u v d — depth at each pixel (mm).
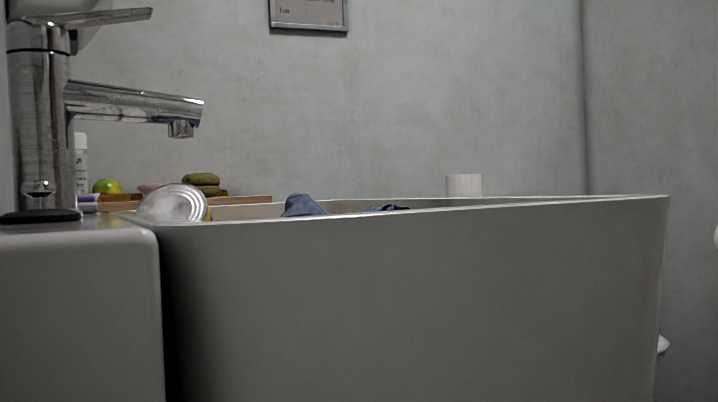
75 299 260
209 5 1837
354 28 2010
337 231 305
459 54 2157
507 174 2229
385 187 2048
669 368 2072
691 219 1971
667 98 2030
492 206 339
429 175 2110
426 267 325
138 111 534
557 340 361
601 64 2276
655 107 2073
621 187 2219
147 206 705
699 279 1956
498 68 2217
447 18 2140
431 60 2115
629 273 379
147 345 271
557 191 2312
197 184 1524
